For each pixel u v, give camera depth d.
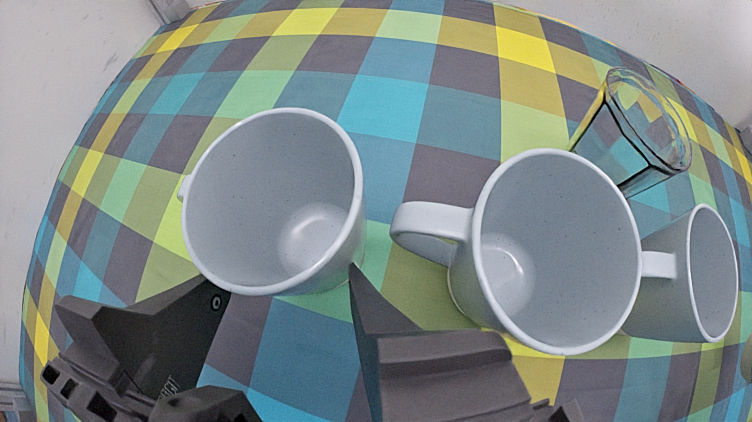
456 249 0.117
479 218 0.084
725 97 0.181
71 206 0.223
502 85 0.230
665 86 0.234
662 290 0.081
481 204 0.086
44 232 0.213
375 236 0.183
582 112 0.214
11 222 0.157
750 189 0.151
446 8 0.291
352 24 0.284
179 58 0.307
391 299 0.166
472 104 0.222
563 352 0.064
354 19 0.289
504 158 0.199
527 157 0.093
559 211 0.119
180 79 0.281
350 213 0.088
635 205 0.173
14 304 0.145
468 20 0.278
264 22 0.310
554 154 0.093
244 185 0.133
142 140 0.245
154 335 0.063
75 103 0.261
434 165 0.200
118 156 0.242
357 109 0.227
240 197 0.133
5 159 0.134
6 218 0.145
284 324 0.163
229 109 0.243
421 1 0.301
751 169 0.163
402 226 0.103
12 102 0.125
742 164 0.170
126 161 0.236
